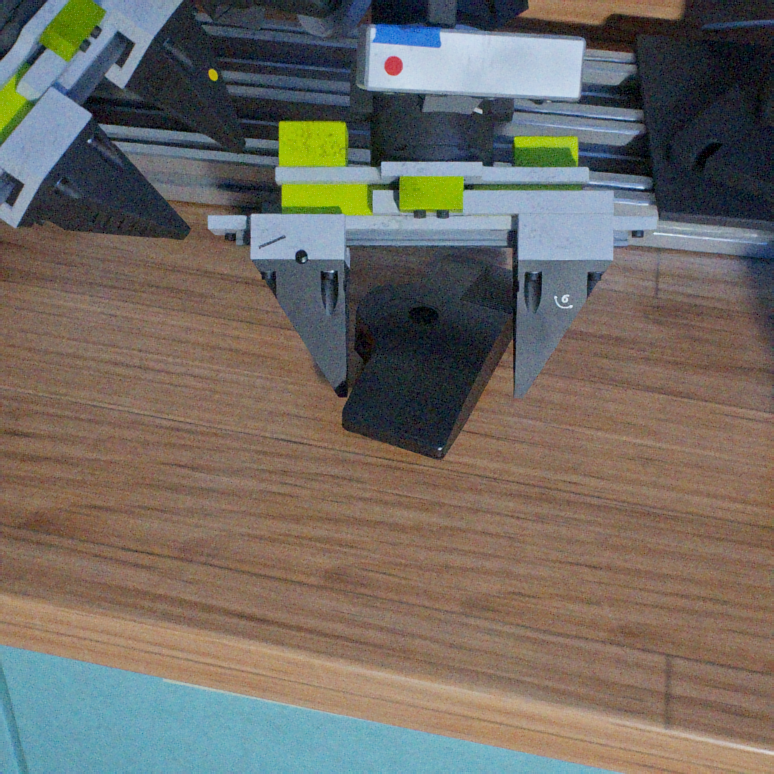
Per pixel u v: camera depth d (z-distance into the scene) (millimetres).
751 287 679
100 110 767
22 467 540
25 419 564
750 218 665
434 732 486
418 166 533
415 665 472
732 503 549
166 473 543
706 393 607
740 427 589
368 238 560
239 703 560
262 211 579
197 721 576
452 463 558
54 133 498
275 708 557
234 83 767
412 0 540
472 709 471
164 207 536
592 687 469
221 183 705
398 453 561
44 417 566
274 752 580
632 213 688
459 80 487
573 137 567
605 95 819
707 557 523
